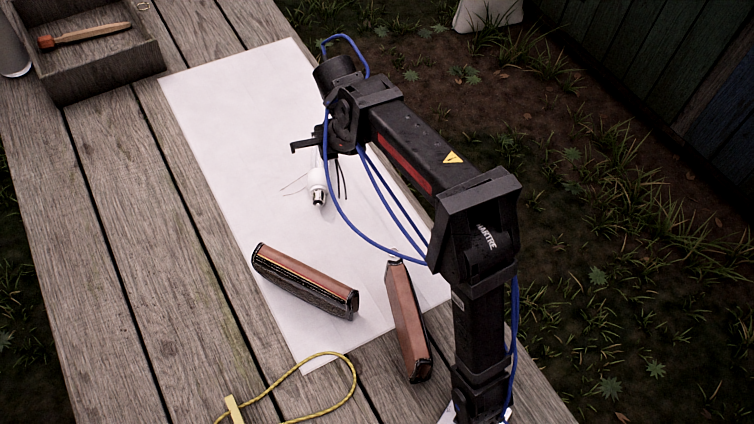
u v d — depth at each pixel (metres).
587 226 1.986
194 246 1.027
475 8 2.440
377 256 1.032
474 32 2.479
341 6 2.620
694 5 1.835
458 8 2.487
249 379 0.896
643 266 1.903
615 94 2.372
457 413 0.802
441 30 2.552
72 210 1.058
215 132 1.181
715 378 1.692
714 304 1.834
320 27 2.527
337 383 0.899
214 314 0.955
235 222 1.058
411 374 0.868
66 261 0.997
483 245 0.602
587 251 1.927
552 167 2.130
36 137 1.153
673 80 2.018
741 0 1.695
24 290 1.747
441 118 2.244
